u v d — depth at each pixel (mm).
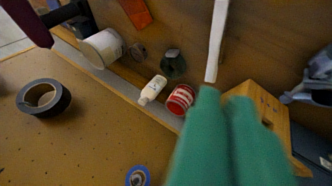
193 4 260
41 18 357
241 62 290
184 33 314
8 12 302
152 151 387
